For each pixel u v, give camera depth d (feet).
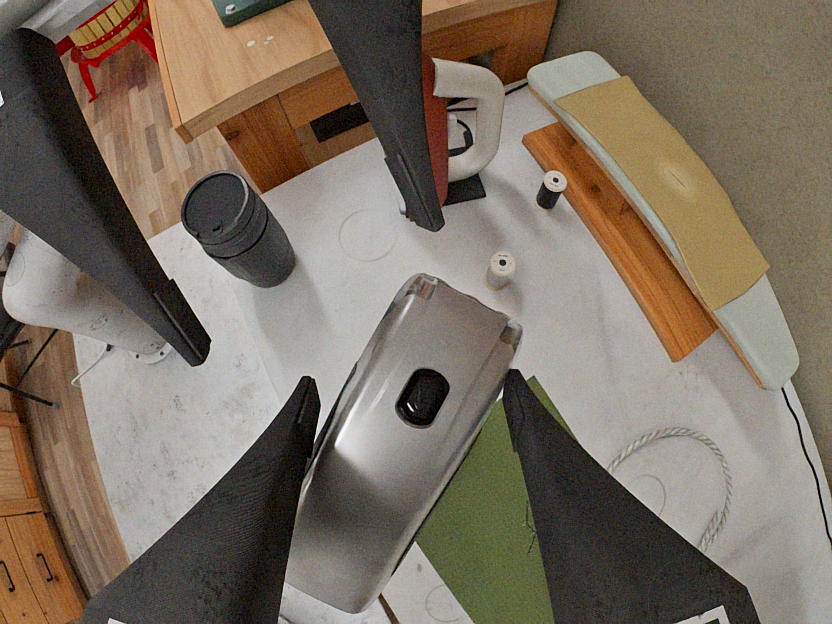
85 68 4.849
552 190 1.526
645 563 0.213
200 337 0.346
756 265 1.182
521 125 1.827
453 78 1.128
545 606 1.271
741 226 1.226
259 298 1.651
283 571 0.281
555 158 1.702
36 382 4.138
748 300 1.154
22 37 0.186
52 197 0.240
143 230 4.614
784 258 1.292
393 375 0.388
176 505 1.830
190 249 2.216
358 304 1.624
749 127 1.175
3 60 0.180
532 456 0.334
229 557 0.234
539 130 1.747
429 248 1.673
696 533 1.296
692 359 1.493
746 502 1.304
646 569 0.208
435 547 1.363
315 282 1.657
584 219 1.646
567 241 1.656
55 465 3.833
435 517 1.395
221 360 2.030
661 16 1.247
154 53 4.990
